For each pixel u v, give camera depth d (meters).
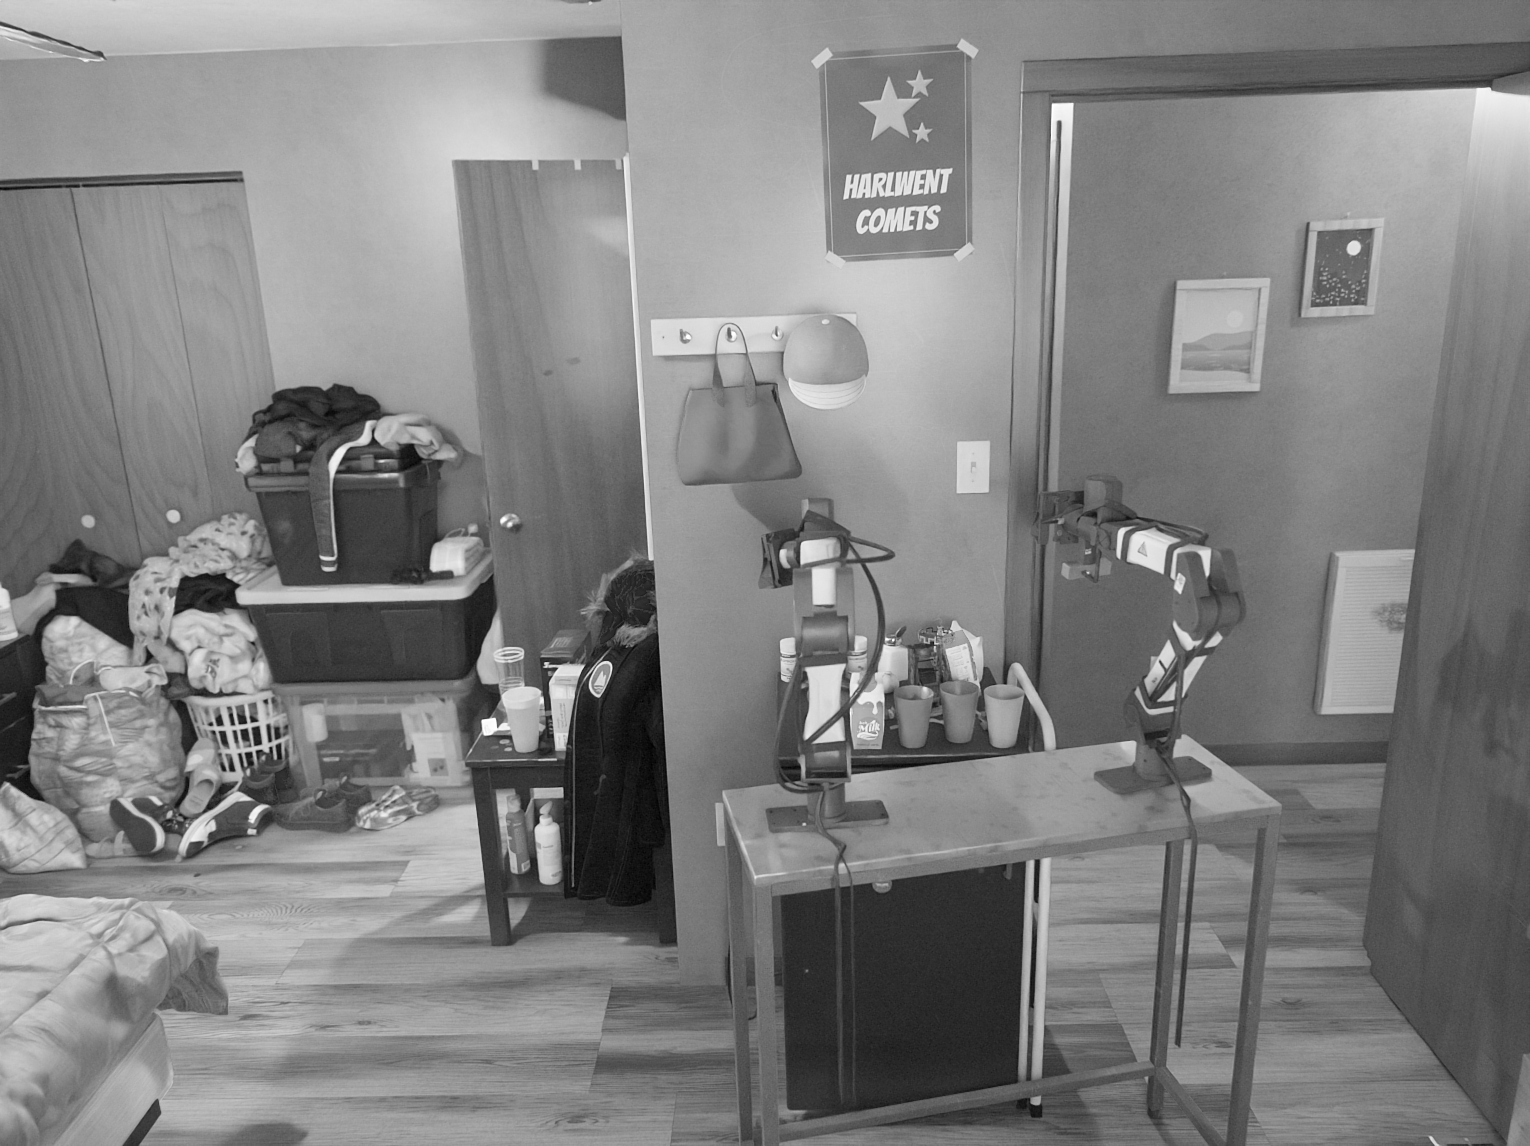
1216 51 2.251
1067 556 3.752
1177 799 1.935
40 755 3.692
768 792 2.008
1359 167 3.397
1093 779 2.015
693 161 2.326
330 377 4.080
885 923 2.264
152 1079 2.235
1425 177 3.401
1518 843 2.232
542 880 3.062
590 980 2.918
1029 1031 2.678
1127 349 3.559
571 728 2.845
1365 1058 2.555
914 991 2.308
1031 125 2.282
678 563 2.569
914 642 2.613
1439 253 3.462
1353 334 3.535
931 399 2.455
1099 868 3.348
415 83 3.797
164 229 3.964
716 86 2.285
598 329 3.719
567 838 2.937
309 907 3.286
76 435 4.176
